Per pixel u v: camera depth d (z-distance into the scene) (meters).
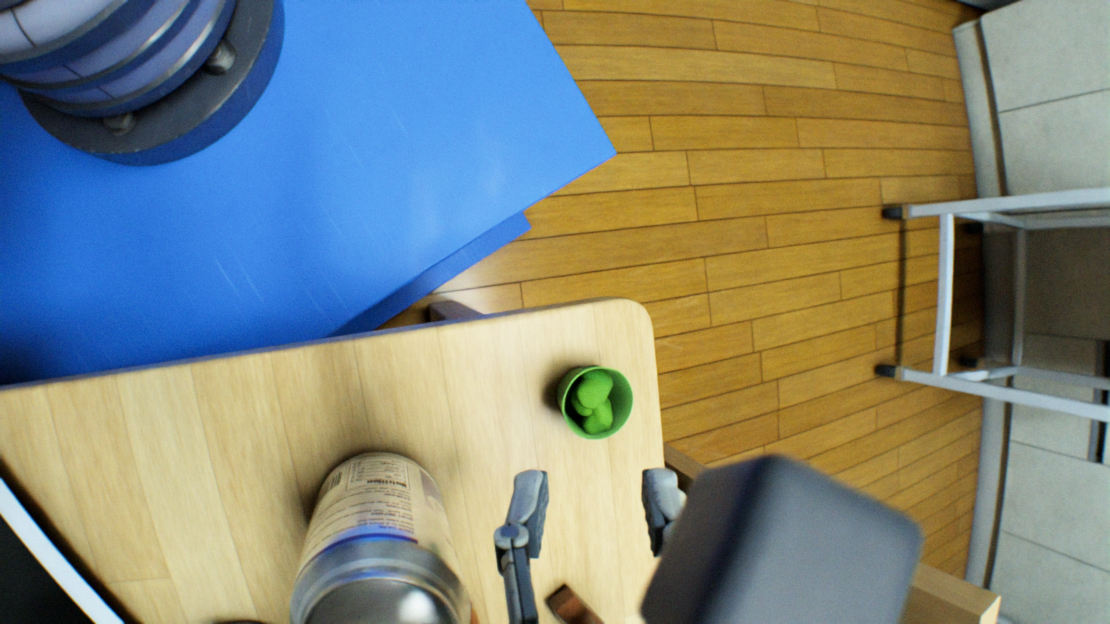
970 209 1.019
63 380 0.225
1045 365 1.226
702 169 1.107
